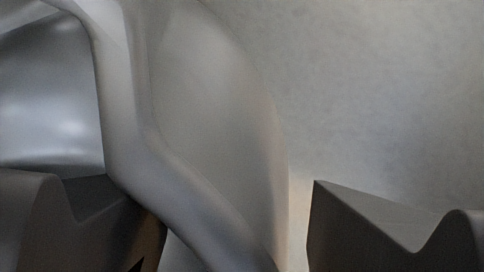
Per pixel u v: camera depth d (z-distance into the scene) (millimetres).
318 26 225
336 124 235
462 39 220
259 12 226
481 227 93
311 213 164
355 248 135
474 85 225
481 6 216
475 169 234
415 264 109
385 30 223
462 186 237
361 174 240
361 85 230
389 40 224
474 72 223
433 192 239
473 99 226
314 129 237
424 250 106
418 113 230
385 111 232
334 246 147
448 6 217
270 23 227
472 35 219
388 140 235
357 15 222
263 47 230
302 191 246
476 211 96
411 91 228
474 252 92
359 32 224
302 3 223
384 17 221
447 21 219
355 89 230
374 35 224
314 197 163
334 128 236
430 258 104
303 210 248
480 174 235
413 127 232
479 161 233
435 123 231
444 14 218
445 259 100
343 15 223
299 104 235
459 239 96
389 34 223
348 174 241
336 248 145
